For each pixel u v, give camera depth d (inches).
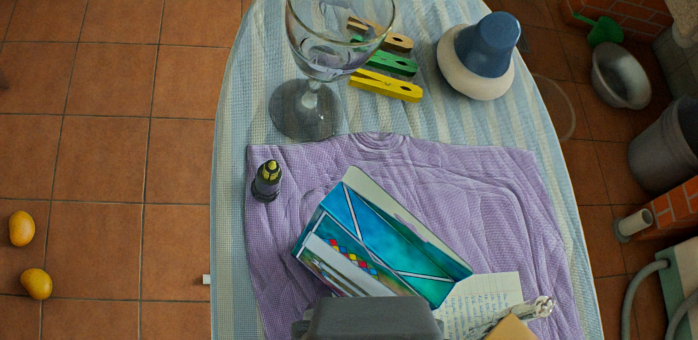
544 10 78.96
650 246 64.77
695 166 59.35
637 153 68.12
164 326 45.58
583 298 18.34
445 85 20.79
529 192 19.61
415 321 4.71
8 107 49.75
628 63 75.57
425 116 19.86
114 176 50.18
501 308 17.27
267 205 16.66
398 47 20.68
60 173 48.67
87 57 54.78
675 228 61.00
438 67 21.10
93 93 53.22
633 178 69.03
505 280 17.76
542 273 18.27
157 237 48.90
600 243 62.55
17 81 51.23
